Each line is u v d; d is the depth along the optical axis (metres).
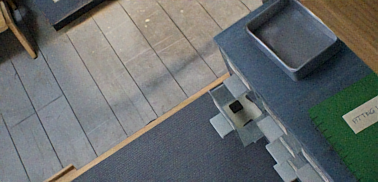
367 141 0.827
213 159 1.186
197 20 2.638
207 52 2.528
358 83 0.879
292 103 0.911
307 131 0.879
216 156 1.187
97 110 2.542
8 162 2.538
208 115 1.243
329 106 0.873
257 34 0.997
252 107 1.120
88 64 2.695
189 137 1.229
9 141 2.597
